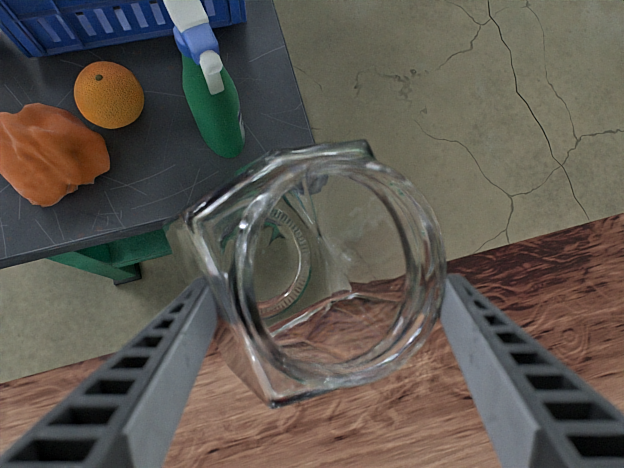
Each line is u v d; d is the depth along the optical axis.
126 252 0.933
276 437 0.296
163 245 0.942
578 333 0.325
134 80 0.600
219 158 0.644
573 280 0.332
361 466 0.297
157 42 0.671
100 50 0.662
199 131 0.649
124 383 0.093
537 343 0.101
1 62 0.647
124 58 0.662
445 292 0.136
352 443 0.299
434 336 0.316
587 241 0.339
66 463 0.079
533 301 0.327
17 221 0.606
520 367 0.093
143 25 0.645
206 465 0.290
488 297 0.325
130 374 0.093
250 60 0.676
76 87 0.577
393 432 0.302
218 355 0.303
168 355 0.101
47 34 0.614
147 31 0.655
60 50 0.642
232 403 0.298
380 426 0.302
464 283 0.132
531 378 0.092
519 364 0.100
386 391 0.307
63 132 0.593
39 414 0.288
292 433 0.297
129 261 0.933
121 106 0.585
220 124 0.536
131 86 0.591
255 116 0.660
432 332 0.317
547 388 0.092
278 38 0.687
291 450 0.295
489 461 0.303
